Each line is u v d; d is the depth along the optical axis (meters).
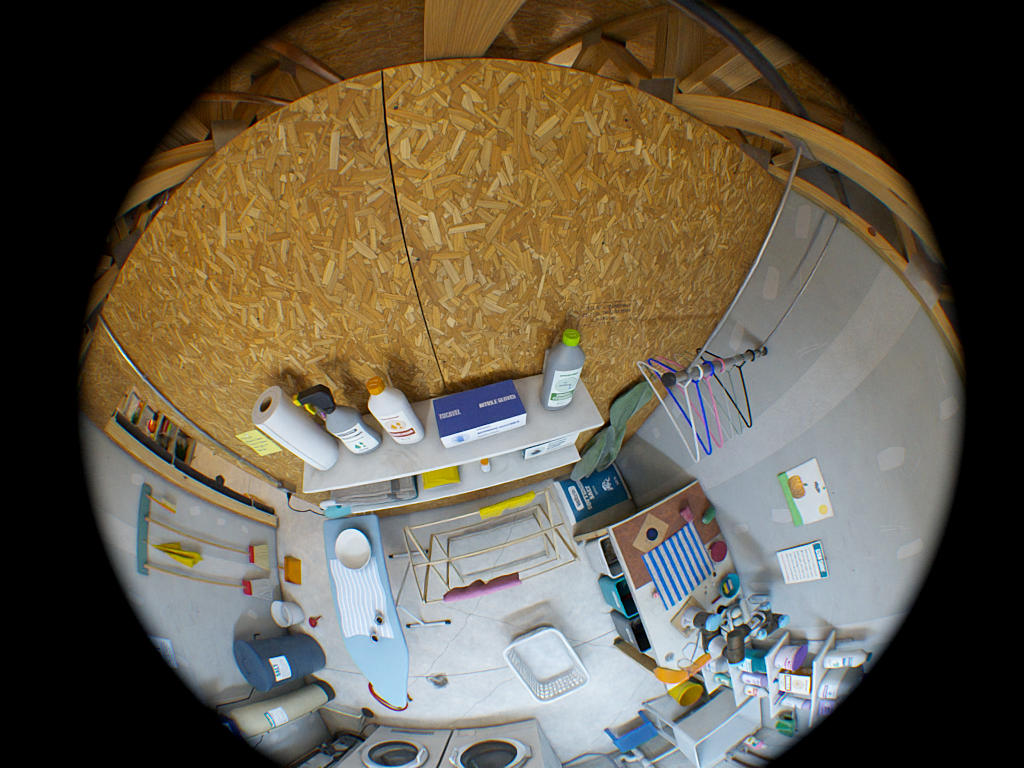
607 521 1.899
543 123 0.252
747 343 0.781
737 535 0.898
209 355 0.302
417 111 0.187
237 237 0.190
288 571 1.320
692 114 0.208
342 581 0.837
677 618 0.759
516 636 1.331
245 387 0.434
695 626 0.655
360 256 0.361
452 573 1.616
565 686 0.944
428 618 1.366
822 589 0.291
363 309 0.452
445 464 0.629
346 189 0.251
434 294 0.491
